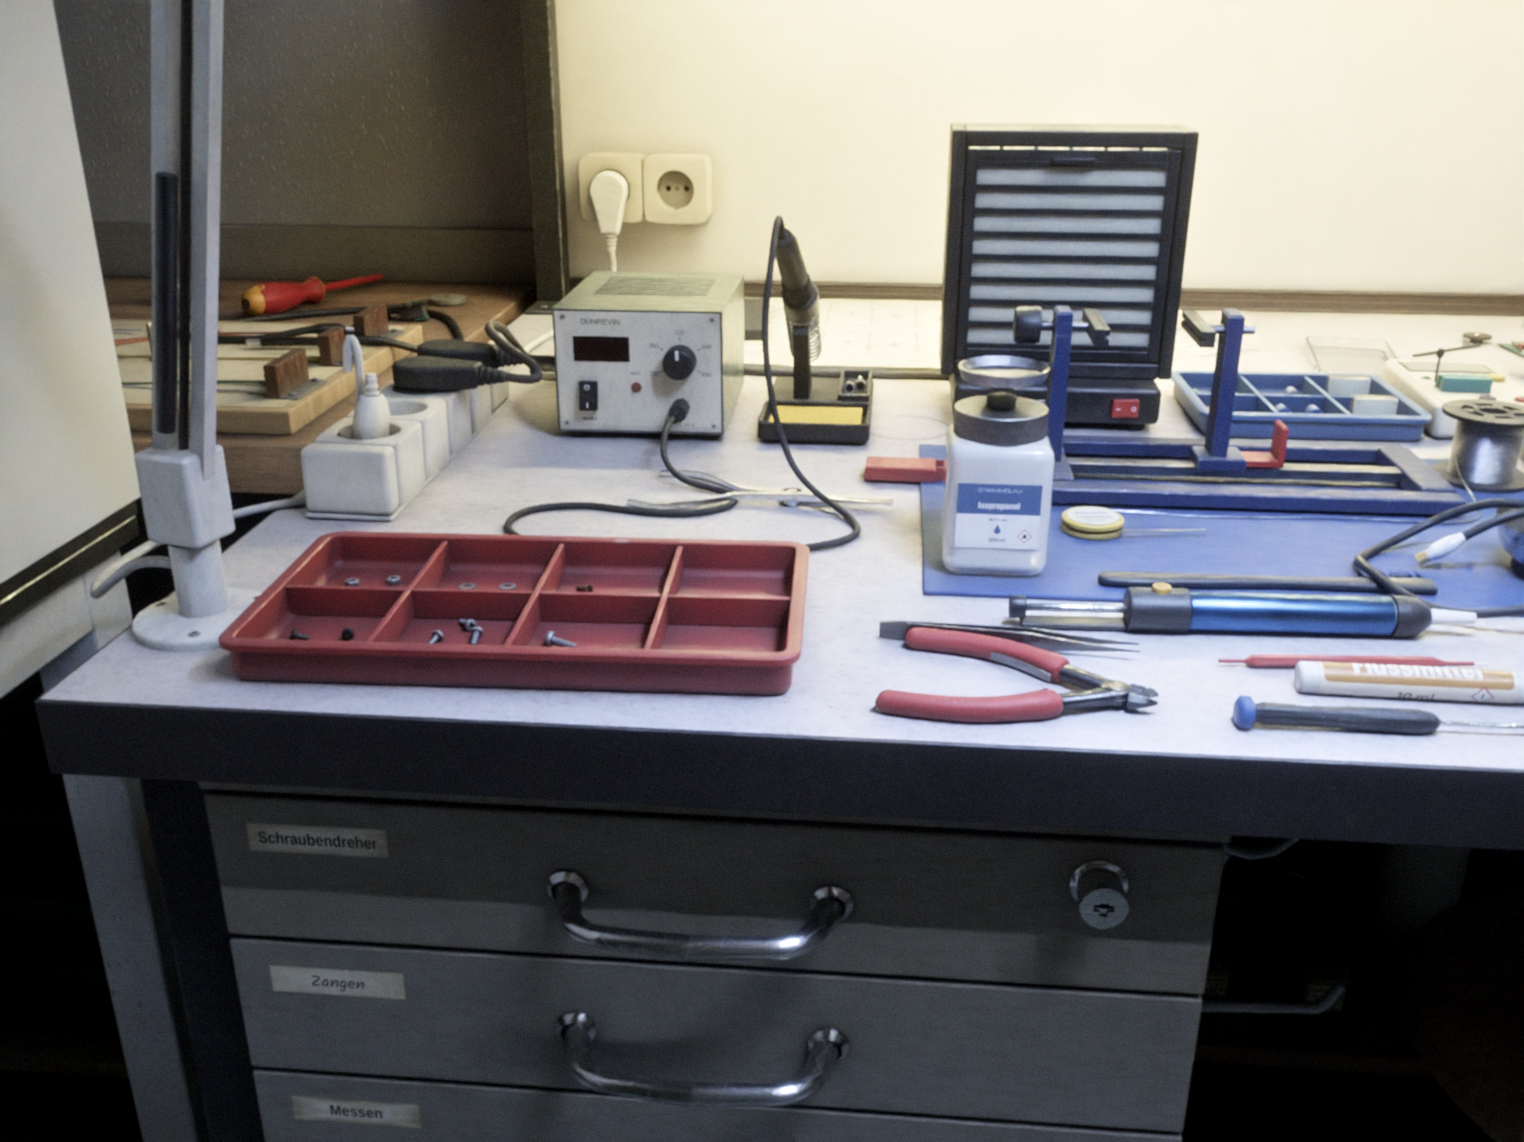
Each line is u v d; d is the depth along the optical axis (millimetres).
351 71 1513
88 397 854
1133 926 647
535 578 745
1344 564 766
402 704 618
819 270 1464
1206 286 1432
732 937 624
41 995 1433
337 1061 726
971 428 726
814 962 672
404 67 1506
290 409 1008
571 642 670
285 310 1412
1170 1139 692
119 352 1174
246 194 1576
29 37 783
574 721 604
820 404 1033
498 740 606
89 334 853
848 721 604
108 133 1565
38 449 807
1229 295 1424
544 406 1083
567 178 1453
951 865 644
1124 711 612
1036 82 1373
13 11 769
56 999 1427
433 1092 728
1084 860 636
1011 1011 672
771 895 660
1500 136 1351
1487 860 1472
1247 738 589
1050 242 997
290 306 1413
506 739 605
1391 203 1384
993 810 595
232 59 1521
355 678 633
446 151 1536
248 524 1734
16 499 789
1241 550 786
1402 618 673
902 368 1179
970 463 724
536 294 1554
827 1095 703
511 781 613
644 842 656
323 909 689
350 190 1563
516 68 1495
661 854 657
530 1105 725
